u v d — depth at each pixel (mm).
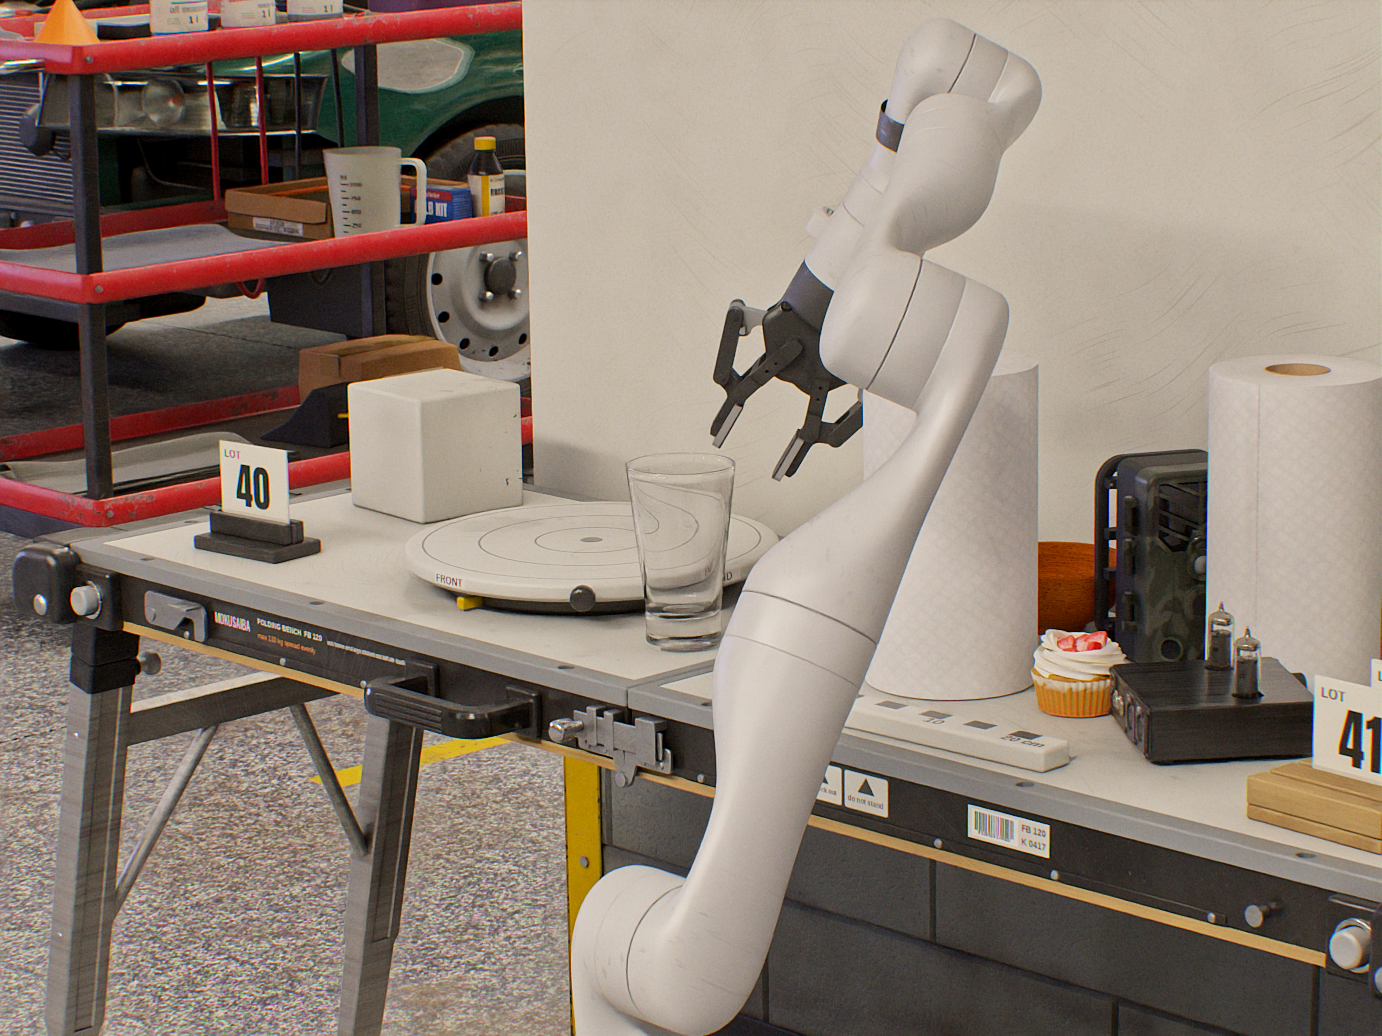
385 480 3221
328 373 6118
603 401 3320
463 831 4540
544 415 3381
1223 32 2752
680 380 3243
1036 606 2633
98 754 3216
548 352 3364
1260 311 2769
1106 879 2350
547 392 3373
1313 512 2524
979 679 2600
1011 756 2437
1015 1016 3366
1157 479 2630
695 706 2602
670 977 2244
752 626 2294
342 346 6187
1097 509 2705
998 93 2572
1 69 5286
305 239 5908
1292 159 2724
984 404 2559
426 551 2938
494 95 6869
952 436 2318
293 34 5539
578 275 3318
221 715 3310
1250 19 2731
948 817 2443
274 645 2955
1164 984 3228
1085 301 2893
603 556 2910
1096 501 2706
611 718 2654
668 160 3209
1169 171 2811
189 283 5471
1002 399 2564
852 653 2294
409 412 3176
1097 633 2566
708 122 3166
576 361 3338
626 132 3242
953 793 2436
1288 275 2745
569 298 3331
